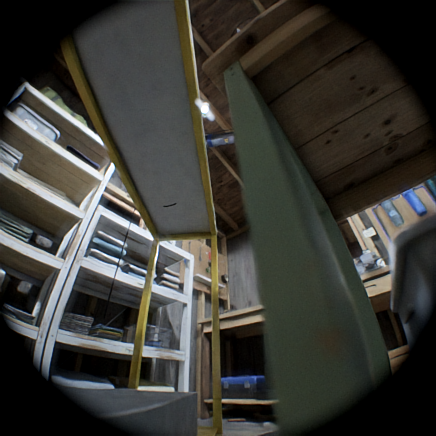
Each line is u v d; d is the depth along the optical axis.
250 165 0.181
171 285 1.606
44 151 1.273
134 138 0.565
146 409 0.186
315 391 0.074
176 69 0.438
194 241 2.711
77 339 0.911
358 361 0.087
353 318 0.124
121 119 0.521
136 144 0.580
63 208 1.141
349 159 0.578
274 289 0.111
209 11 1.677
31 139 1.194
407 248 0.157
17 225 0.959
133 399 0.252
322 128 0.505
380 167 0.599
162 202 0.765
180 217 0.834
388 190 0.576
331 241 0.557
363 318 0.419
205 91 2.190
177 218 0.838
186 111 0.514
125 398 0.254
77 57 0.392
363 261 1.379
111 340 1.085
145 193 0.728
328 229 0.580
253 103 0.239
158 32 0.379
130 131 0.548
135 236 1.607
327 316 0.087
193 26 1.774
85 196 1.615
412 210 1.850
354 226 2.255
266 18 0.331
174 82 0.459
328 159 0.578
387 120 0.480
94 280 1.338
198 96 0.478
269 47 0.312
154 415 0.202
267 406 1.851
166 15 0.355
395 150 0.549
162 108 0.505
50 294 0.918
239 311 1.889
